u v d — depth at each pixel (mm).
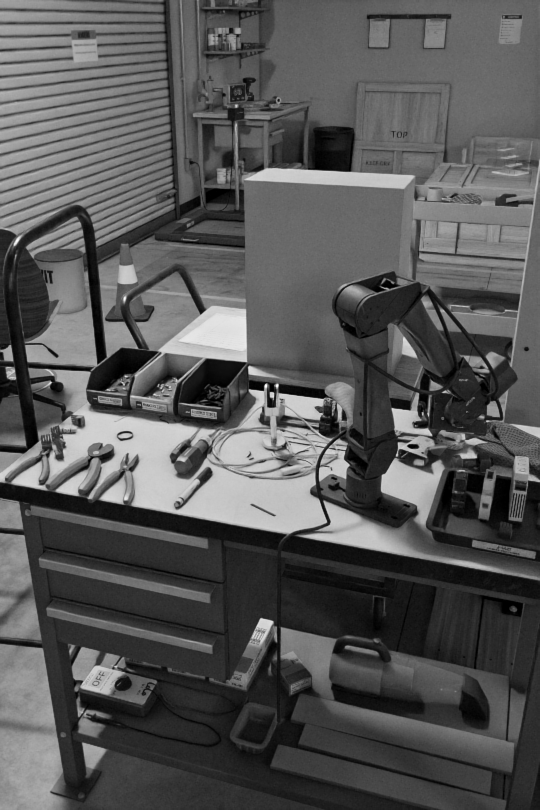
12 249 1656
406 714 1887
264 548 1456
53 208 5496
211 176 8279
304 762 1753
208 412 1735
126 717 1880
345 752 1777
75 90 5561
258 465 1586
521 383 2068
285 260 2098
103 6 5762
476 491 1489
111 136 6114
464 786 1698
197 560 1509
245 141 7573
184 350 2359
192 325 2553
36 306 3403
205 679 1986
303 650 2080
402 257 2057
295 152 9510
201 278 5790
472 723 1863
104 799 1910
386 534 1372
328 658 2053
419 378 2235
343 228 2015
